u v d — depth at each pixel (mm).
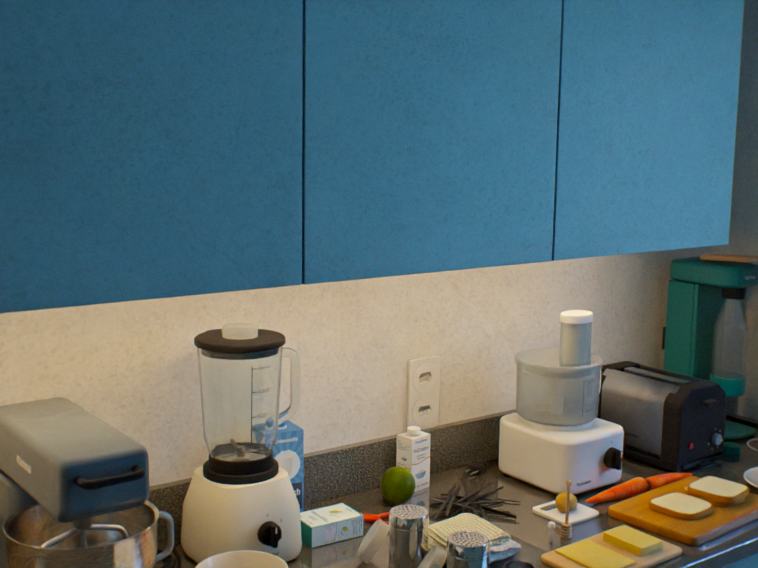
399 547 1729
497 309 2315
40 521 1522
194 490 1762
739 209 2683
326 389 2057
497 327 2323
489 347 2316
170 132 1408
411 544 1724
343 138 1582
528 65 1797
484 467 2243
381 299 2112
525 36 1784
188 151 1428
